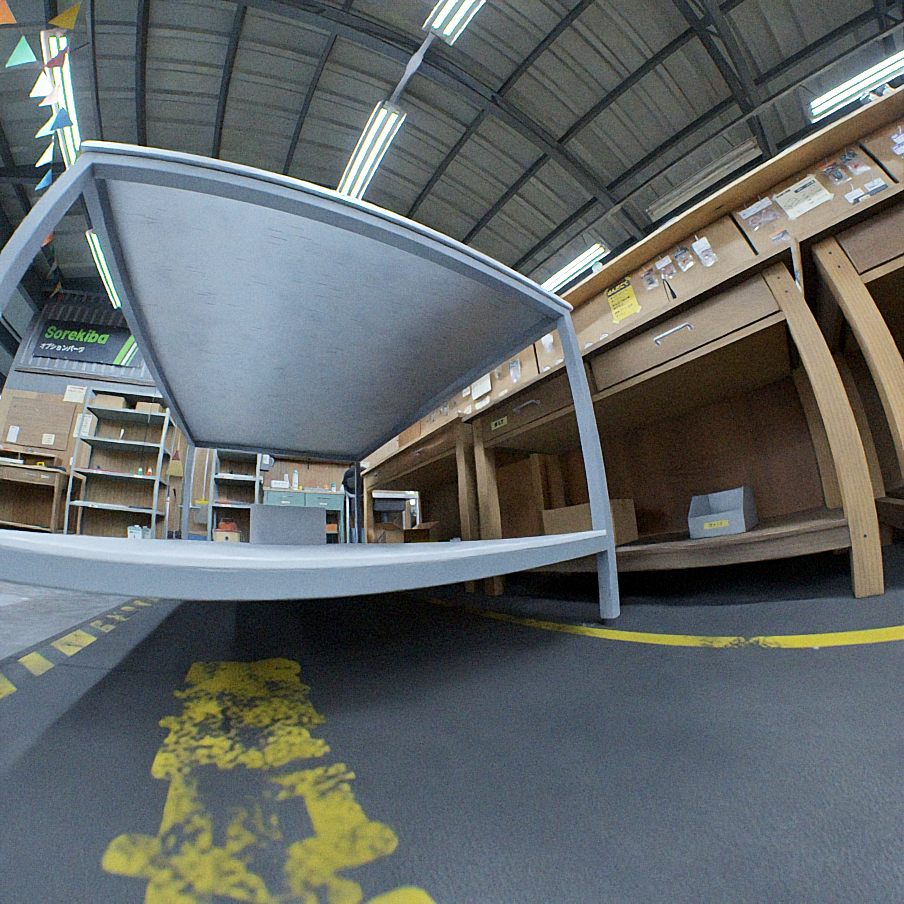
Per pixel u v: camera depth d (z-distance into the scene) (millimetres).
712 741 187
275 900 70
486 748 269
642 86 1660
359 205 512
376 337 955
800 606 392
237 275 617
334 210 486
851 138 382
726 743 176
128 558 224
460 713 353
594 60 1558
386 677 479
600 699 337
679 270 1166
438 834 148
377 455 4680
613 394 876
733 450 978
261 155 2287
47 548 169
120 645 399
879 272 275
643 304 1334
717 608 556
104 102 953
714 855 75
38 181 977
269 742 253
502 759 246
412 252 610
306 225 534
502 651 585
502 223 3491
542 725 302
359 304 799
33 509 1852
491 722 324
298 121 1998
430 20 916
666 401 980
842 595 344
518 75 1757
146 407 2722
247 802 153
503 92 1927
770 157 1590
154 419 2883
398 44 1472
